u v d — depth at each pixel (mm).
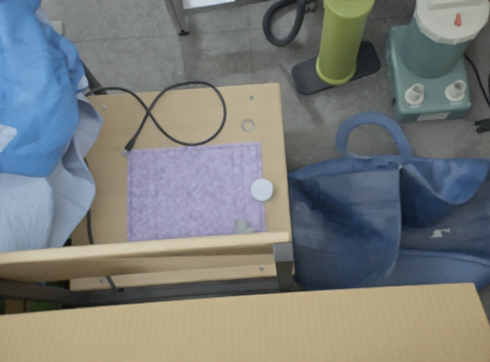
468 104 1589
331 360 522
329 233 1502
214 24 1784
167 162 1188
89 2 1818
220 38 1771
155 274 1133
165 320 561
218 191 1167
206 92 1230
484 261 1495
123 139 1209
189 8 1646
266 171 1179
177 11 1647
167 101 1228
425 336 533
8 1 819
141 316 567
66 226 1017
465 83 1607
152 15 1799
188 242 674
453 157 1645
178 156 1190
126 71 1753
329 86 1698
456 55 1495
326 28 1446
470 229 1585
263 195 1135
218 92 1220
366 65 1707
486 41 1734
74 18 1805
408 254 1512
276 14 1785
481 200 1602
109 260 725
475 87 1698
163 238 1147
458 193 1566
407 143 1640
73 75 933
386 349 526
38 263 703
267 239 672
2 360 546
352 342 533
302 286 1484
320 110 1697
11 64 820
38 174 894
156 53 1765
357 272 1367
